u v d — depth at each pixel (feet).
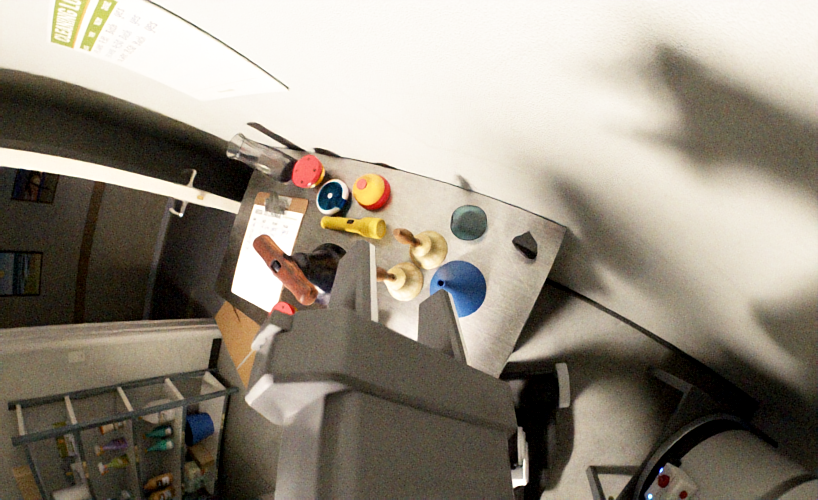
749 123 0.264
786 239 0.421
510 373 4.391
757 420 2.655
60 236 5.064
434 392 0.328
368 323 0.307
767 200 0.391
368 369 0.280
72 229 5.380
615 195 0.992
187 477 6.871
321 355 0.266
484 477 0.332
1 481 1.911
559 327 4.366
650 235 1.118
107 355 4.434
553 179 1.173
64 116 1.831
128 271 7.939
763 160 0.307
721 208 0.589
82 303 6.565
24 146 1.426
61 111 1.730
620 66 0.395
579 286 3.461
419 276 2.032
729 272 0.865
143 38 0.579
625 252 1.521
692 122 0.401
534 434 4.067
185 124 2.303
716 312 1.355
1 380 2.120
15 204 3.164
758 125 0.247
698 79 0.280
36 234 4.228
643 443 3.877
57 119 1.745
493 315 1.895
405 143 1.510
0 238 3.031
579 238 1.771
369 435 0.256
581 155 0.864
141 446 5.862
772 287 0.663
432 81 0.811
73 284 6.071
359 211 2.208
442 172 1.781
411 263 2.063
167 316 8.669
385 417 0.278
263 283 2.612
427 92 0.896
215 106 1.598
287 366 0.261
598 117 0.618
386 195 2.077
